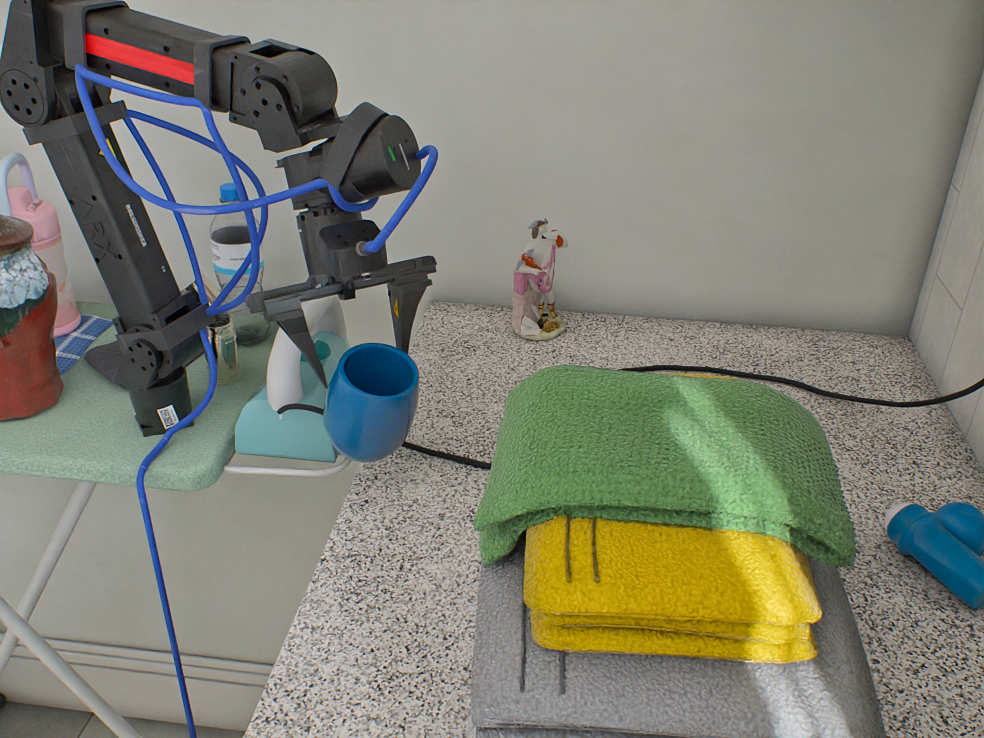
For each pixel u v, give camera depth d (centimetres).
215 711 169.6
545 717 50.0
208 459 96.4
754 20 101.1
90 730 171.0
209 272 125.8
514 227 116.8
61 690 172.4
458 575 77.6
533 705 50.0
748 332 116.7
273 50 78.5
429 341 113.0
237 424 96.6
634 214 113.9
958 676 69.2
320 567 78.1
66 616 164.6
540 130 110.2
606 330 116.4
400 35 106.9
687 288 117.8
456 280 121.5
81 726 171.7
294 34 108.4
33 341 98.3
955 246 103.5
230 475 143.3
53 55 81.7
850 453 94.1
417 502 85.9
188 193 120.4
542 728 51.1
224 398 106.6
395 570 78.0
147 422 99.3
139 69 79.0
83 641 167.4
